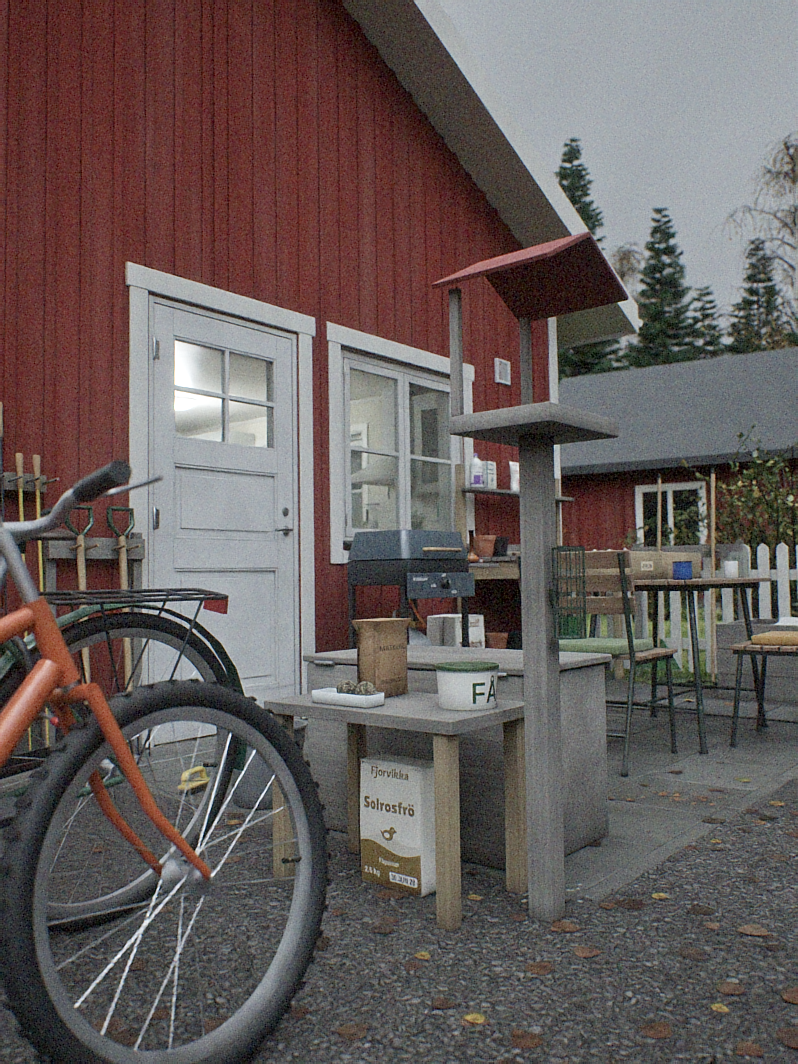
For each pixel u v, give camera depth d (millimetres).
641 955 1766
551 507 2019
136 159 4125
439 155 5987
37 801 1205
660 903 2044
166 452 4189
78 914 1923
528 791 1987
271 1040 1462
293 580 4789
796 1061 1372
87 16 3942
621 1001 1577
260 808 2937
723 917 1953
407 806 2136
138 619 1955
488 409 6291
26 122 3711
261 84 4760
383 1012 1552
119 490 1214
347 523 5155
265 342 4707
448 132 5972
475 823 2350
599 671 2587
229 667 2179
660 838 2549
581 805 2469
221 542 4418
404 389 5622
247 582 4546
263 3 4798
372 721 2048
